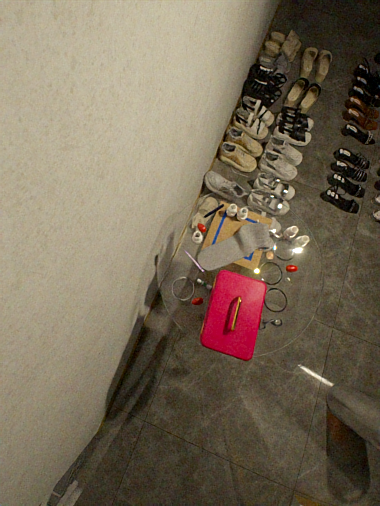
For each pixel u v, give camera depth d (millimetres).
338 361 1300
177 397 1256
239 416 1235
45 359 442
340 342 1324
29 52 215
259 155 1598
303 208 1524
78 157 327
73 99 283
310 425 1225
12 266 288
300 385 1271
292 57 1784
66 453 792
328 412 1240
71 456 866
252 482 1164
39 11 208
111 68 326
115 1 288
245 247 824
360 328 1343
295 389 1266
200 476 1171
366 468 1175
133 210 579
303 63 1753
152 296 1249
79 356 593
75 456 923
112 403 1250
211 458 1190
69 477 1033
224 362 1298
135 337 1214
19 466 492
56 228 337
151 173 604
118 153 421
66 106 277
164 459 1189
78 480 1165
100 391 929
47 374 470
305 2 1993
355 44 1874
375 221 1502
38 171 273
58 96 262
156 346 1318
